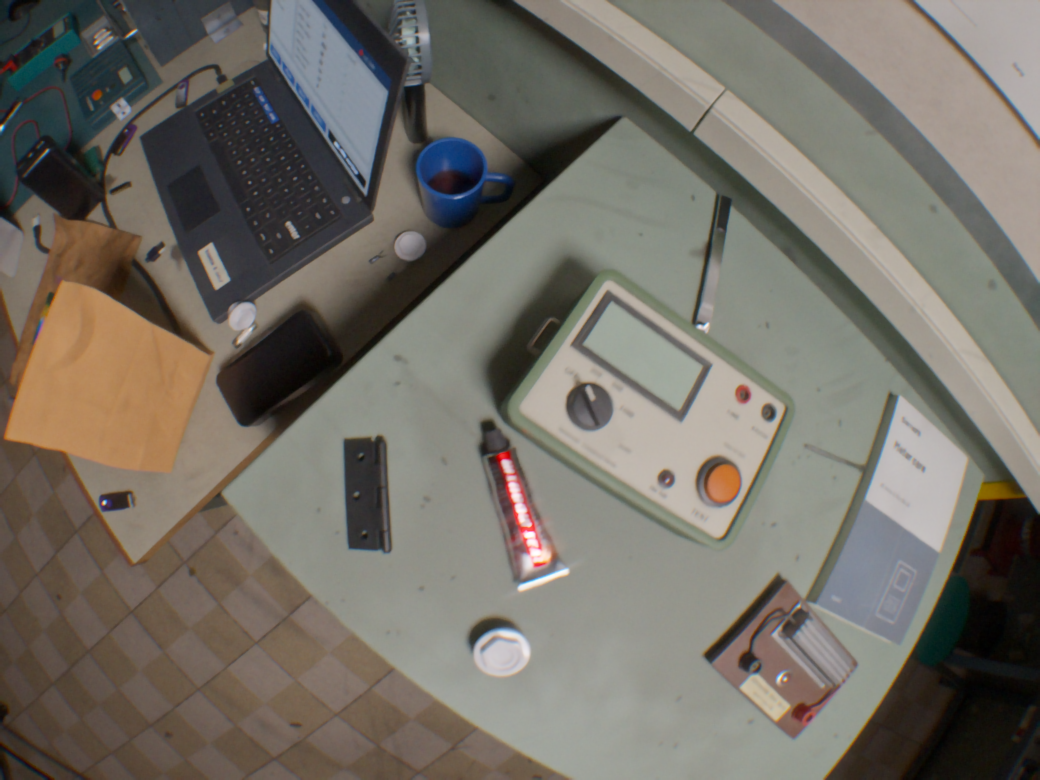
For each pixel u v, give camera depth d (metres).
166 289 0.495
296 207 0.547
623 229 0.387
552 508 0.290
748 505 0.247
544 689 0.230
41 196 0.415
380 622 0.240
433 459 0.295
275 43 0.584
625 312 0.294
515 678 0.232
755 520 0.297
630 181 0.408
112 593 0.802
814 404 0.343
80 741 0.477
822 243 0.327
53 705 0.512
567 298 0.356
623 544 0.283
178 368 0.418
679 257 0.384
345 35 0.437
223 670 0.788
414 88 0.525
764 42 0.291
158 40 0.593
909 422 0.329
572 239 0.377
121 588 0.819
